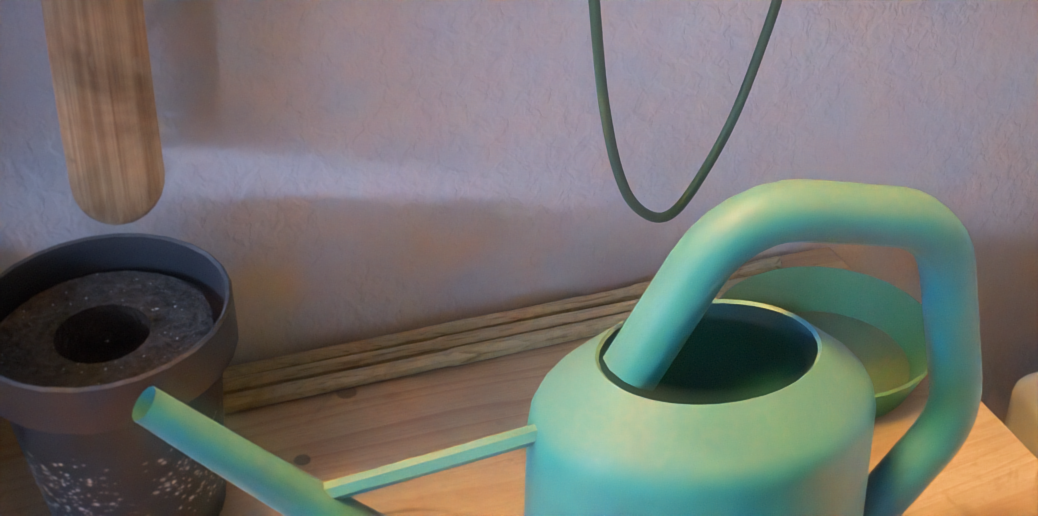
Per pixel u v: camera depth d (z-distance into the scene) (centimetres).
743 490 48.6
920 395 76.6
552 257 82.0
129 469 58.5
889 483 58.1
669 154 81.8
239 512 65.6
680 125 81.0
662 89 79.3
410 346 76.9
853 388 51.9
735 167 84.2
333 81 70.6
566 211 80.8
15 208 66.3
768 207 48.2
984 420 74.8
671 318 48.8
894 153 89.0
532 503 51.9
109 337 63.3
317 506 48.0
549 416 50.2
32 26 62.2
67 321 61.4
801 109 84.1
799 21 80.8
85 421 55.2
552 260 82.1
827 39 82.3
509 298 82.2
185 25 65.7
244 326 75.6
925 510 68.3
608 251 83.5
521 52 74.4
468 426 72.5
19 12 61.6
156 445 58.6
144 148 59.3
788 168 86.0
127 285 64.2
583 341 79.6
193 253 64.4
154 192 60.5
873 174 89.1
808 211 48.5
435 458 49.5
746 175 84.9
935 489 69.7
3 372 57.4
